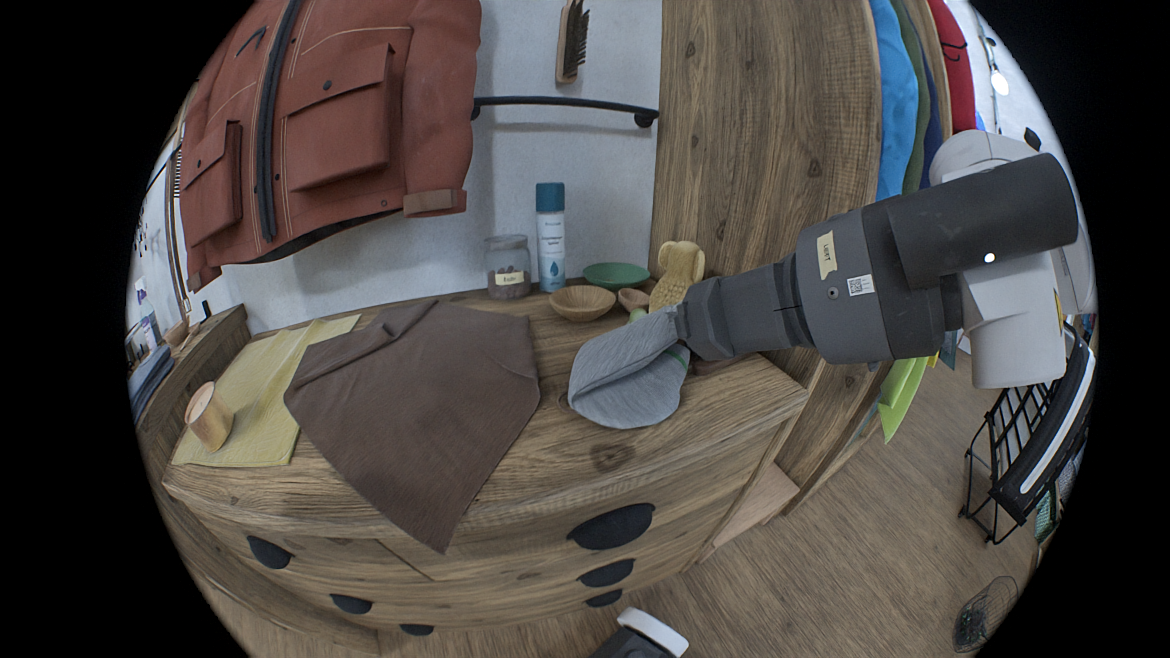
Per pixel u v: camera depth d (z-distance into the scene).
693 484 0.297
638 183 0.562
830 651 0.331
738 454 0.307
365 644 0.263
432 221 0.445
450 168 0.283
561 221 0.468
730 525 0.647
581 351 0.293
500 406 0.260
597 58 0.399
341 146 0.182
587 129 0.471
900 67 0.115
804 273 0.127
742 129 0.325
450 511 0.161
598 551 0.307
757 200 0.340
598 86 0.432
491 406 0.259
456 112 0.250
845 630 0.377
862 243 0.098
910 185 0.203
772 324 0.149
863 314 0.103
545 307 0.464
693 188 0.457
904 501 0.739
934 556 0.431
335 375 0.266
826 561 0.638
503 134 0.422
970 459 0.692
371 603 0.220
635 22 0.372
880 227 0.090
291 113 0.119
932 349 0.081
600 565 0.346
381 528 0.141
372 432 0.206
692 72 0.369
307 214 0.218
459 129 0.267
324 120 0.154
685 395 0.290
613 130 0.488
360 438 0.196
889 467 0.930
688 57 0.362
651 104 0.483
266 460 0.130
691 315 0.182
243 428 0.142
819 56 0.174
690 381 0.311
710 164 0.404
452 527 0.154
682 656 0.451
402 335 0.363
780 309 0.145
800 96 0.224
